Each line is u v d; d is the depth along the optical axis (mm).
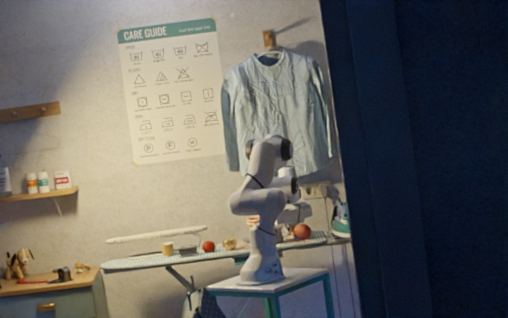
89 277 5649
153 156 5934
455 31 1711
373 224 1731
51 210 5948
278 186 5513
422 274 1724
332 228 5796
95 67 5891
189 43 5889
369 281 1738
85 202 5948
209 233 5974
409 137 1706
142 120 5917
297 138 5844
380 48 1695
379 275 1738
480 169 1729
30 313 5564
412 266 1722
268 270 4924
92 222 5957
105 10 5868
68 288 5548
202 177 5949
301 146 5843
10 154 5877
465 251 1738
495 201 1733
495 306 1747
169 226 5967
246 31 5892
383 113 1703
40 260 5968
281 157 5157
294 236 5659
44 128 5912
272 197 4905
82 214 5953
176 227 5968
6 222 5948
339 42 1708
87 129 5917
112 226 5961
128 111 5912
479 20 1710
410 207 1715
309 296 6012
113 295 5991
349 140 1720
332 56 1709
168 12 5876
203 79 5906
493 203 1733
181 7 5875
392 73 1698
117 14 5871
